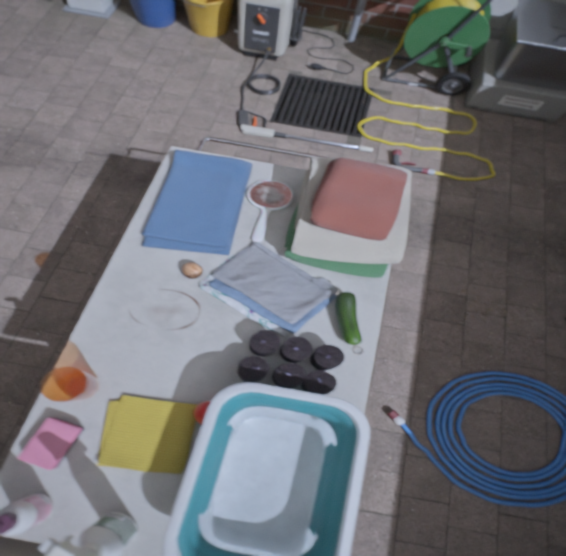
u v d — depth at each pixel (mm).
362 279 1067
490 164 2254
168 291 1016
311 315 993
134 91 2332
